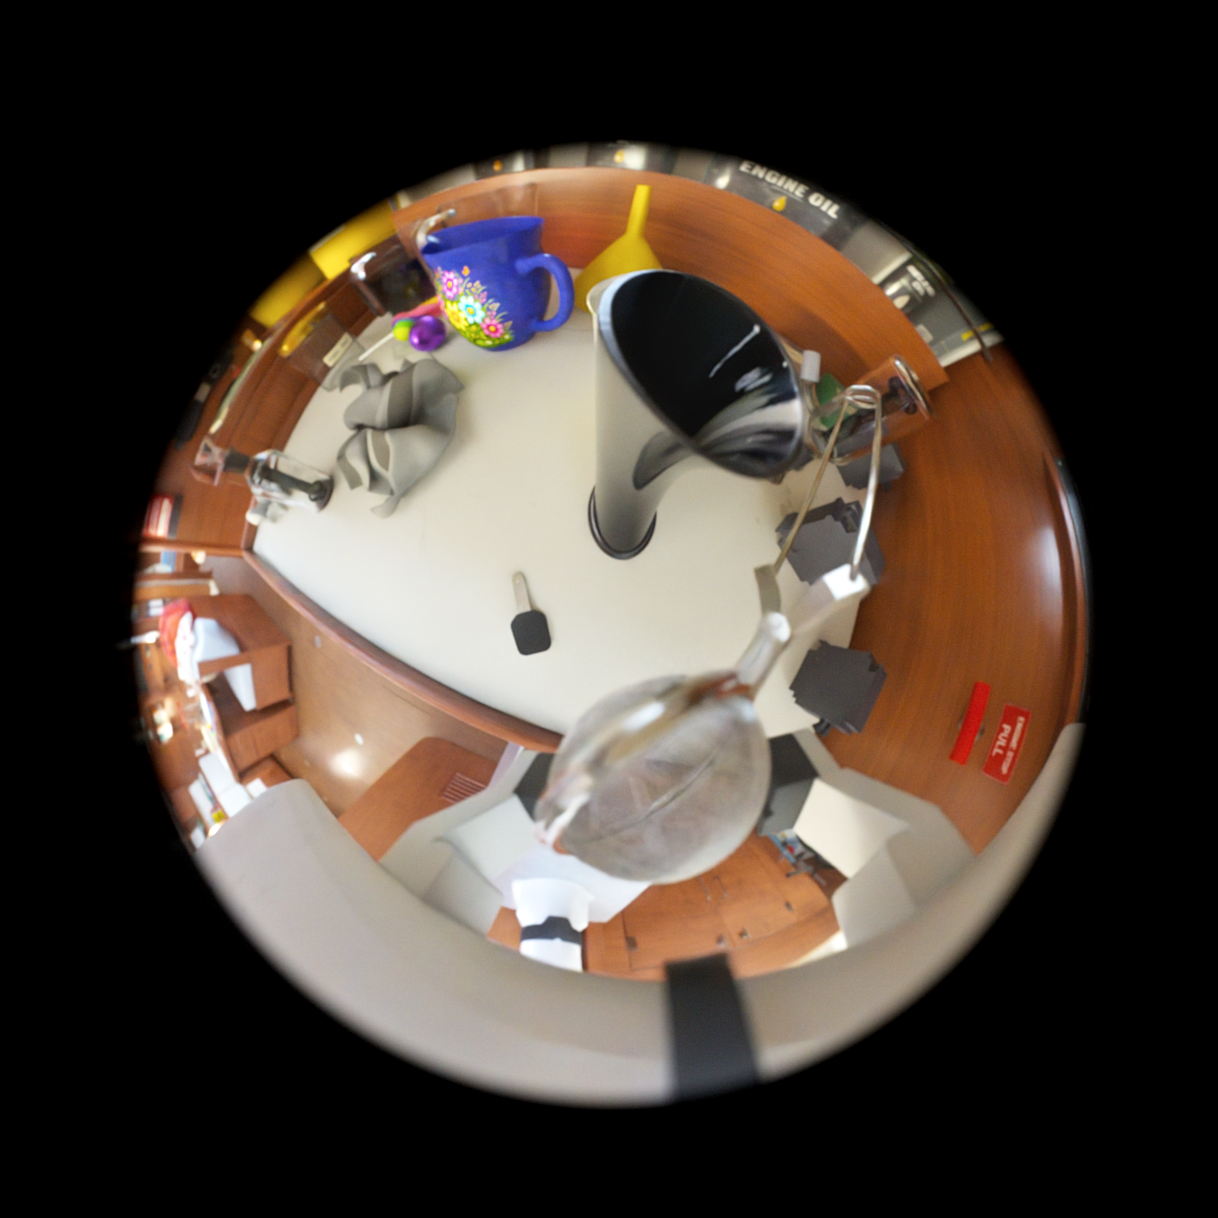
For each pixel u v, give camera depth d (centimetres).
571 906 28.4
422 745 86.1
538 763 5.2
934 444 8.9
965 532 7.6
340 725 90.8
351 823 33.0
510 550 15.9
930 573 12.4
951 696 8.2
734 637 18.4
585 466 15.8
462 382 13.3
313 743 87.3
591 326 13.7
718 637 18.2
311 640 83.2
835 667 15.6
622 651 17.5
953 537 9.2
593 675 17.4
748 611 18.3
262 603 69.3
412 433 10.3
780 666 19.3
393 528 14.4
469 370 13.1
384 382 8.9
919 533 13.7
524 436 15.0
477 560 15.7
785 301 8.7
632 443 5.3
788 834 112.3
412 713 97.3
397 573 14.9
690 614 17.8
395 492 12.7
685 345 5.4
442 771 79.4
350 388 10.4
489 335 10.1
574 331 13.7
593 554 16.6
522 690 17.0
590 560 16.6
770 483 17.5
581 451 15.6
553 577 16.4
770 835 98.6
